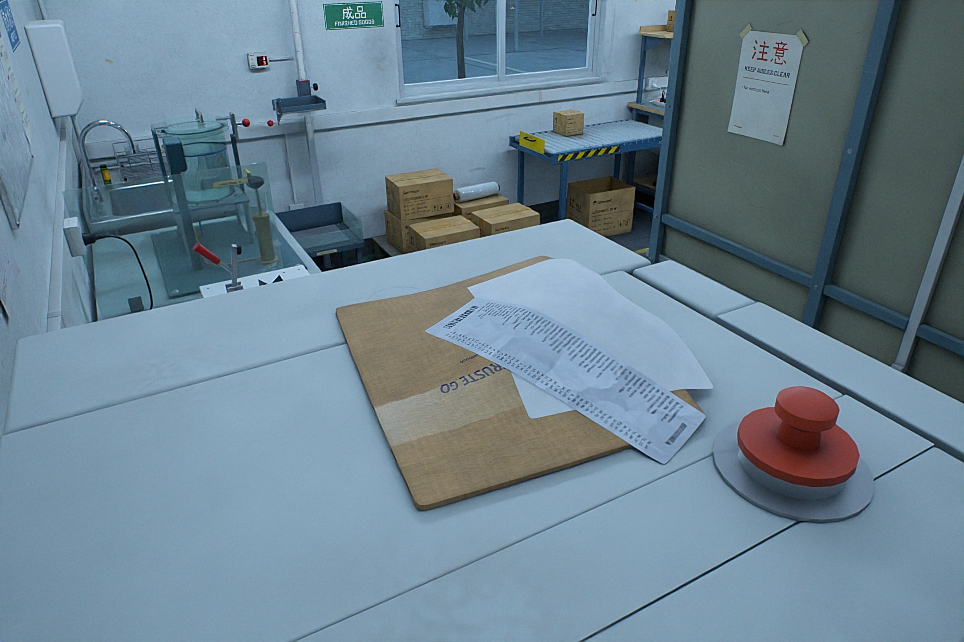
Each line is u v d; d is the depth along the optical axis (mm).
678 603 342
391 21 3980
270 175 4014
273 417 486
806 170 1882
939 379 1689
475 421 467
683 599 345
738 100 2027
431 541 381
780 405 406
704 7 2054
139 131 3574
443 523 393
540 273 611
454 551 375
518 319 538
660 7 4873
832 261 1862
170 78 3541
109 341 585
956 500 403
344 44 3904
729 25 1990
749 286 2168
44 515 401
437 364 524
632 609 340
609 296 554
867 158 1717
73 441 463
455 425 465
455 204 4361
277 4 3643
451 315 584
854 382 516
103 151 3508
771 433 425
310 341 581
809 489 398
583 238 784
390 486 421
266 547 378
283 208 4137
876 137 1683
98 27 3292
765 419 439
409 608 342
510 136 4588
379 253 4410
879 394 502
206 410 494
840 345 565
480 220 4136
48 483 426
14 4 2315
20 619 337
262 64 3701
